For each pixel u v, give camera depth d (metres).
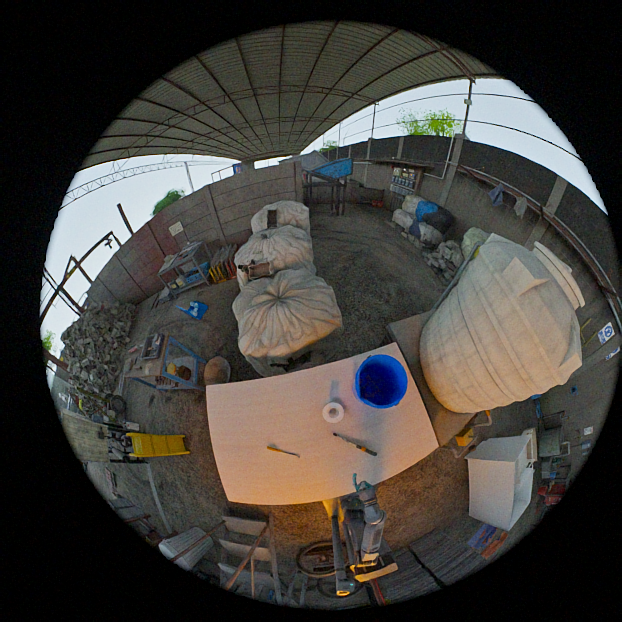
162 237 1.534
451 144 1.450
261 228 1.926
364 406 0.792
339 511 0.454
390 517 0.517
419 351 1.174
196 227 1.902
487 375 0.470
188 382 1.051
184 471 0.527
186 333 1.751
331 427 0.714
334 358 1.740
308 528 0.449
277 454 0.583
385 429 0.700
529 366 0.232
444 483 0.677
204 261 2.589
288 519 0.512
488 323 0.470
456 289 0.840
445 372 0.792
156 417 0.816
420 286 2.573
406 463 0.544
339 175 3.307
